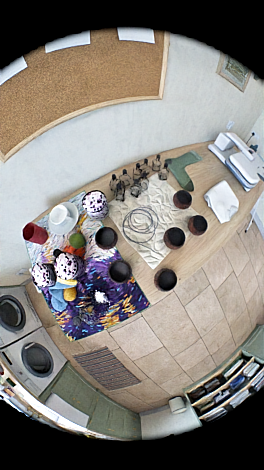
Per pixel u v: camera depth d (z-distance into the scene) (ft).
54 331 3.599
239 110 1.114
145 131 1.420
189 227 1.511
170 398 2.142
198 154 1.985
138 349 3.418
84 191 1.812
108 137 1.272
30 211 1.554
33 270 1.161
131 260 1.532
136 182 1.471
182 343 3.378
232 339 3.060
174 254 1.534
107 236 1.586
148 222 1.653
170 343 3.425
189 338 3.419
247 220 4.627
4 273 2.334
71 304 1.387
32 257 1.559
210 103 1.028
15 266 2.493
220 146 1.852
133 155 1.809
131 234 1.616
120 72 0.459
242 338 2.934
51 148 0.988
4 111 0.278
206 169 1.920
